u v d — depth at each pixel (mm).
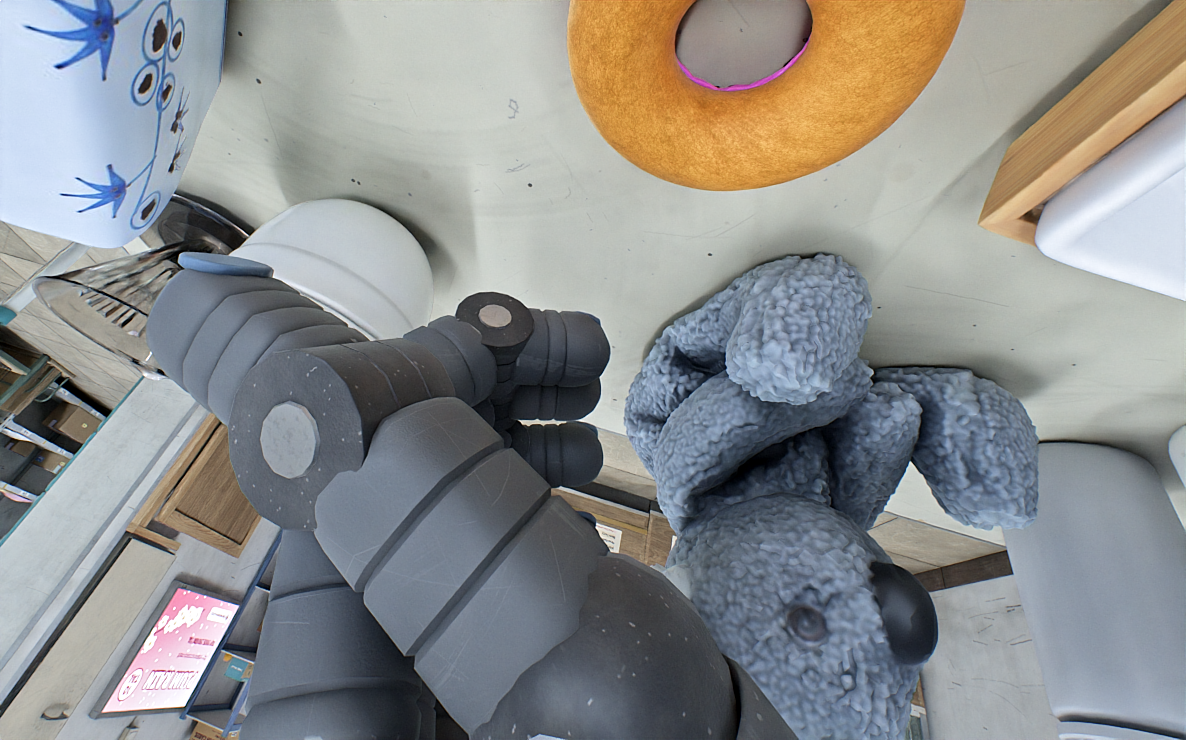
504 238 279
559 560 61
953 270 213
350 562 62
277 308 81
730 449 235
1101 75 141
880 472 241
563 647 54
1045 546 254
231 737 3302
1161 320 203
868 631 176
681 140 166
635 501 2605
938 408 241
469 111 223
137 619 2627
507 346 122
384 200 284
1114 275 141
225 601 3298
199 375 75
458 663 56
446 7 190
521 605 56
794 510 214
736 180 170
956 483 232
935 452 239
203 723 3317
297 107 250
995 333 232
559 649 54
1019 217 151
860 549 194
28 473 4742
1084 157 134
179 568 2847
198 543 2955
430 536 59
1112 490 251
